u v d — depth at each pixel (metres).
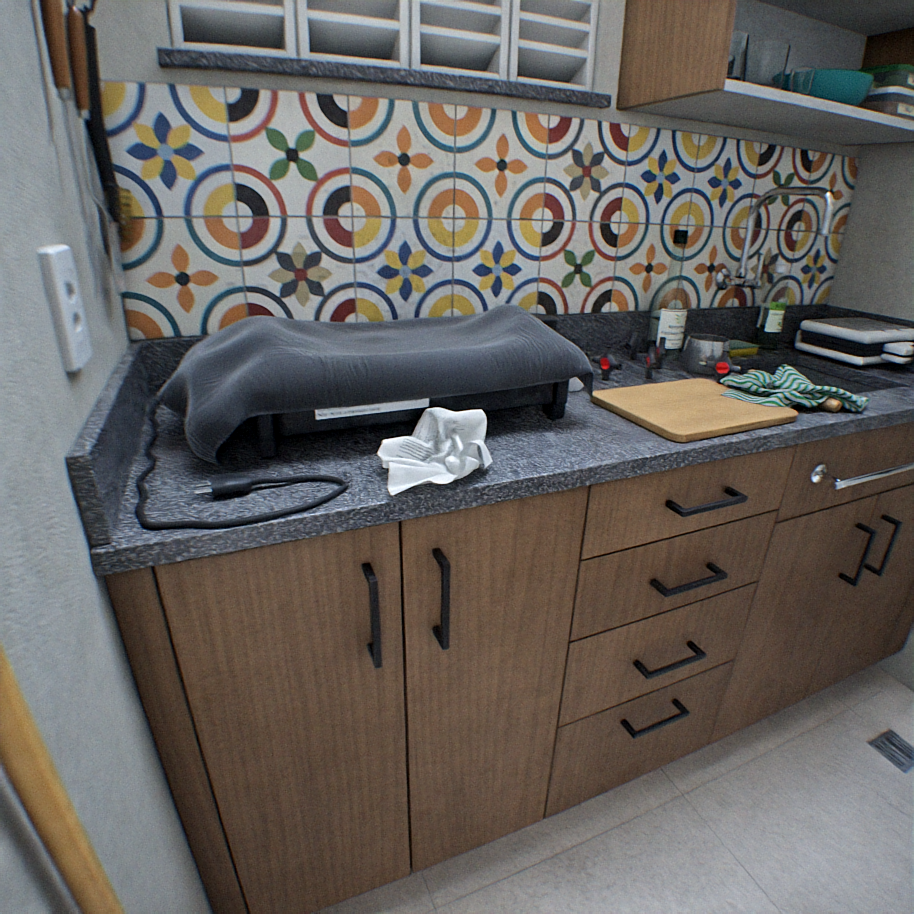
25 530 0.393
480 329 0.947
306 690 0.734
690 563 0.960
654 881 1.074
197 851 0.768
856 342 1.293
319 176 0.975
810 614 1.214
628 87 1.103
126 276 0.915
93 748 0.457
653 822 1.190
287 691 0.723
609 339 1.340
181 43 0.840
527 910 1.025
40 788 0.290
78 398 0.588
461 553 0.750
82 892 0.326
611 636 0.948
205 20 0.860
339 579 0.689
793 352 1.454
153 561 0.568
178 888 0.653
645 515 0.866
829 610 1.246
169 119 0.856
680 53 0.970
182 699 0.665
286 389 0.702
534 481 0.727
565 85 1.103
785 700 1.334
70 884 0.321
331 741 0.787
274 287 1.015
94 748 0.459
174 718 0.670
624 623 0.949
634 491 0.837
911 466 1.044
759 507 0.981
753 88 0.941
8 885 0.275
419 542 0.716
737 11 1.157
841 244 1.558
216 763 0.721
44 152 0.556
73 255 0.639
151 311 0.950
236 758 0.731
